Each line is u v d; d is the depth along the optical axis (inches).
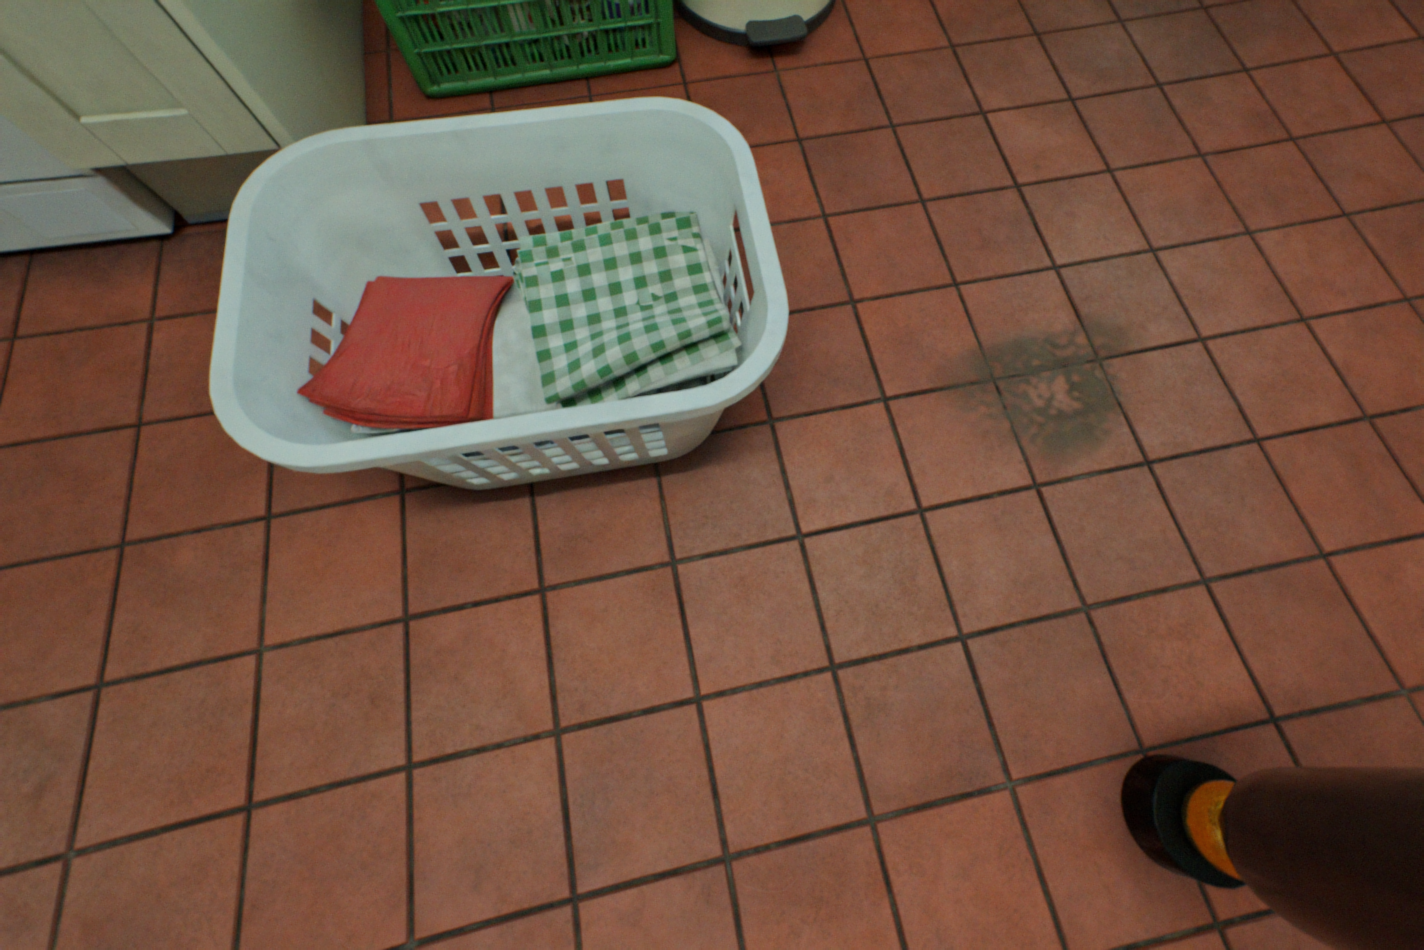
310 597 28.35
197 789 25.59
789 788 26.11
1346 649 28.78
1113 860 25.53
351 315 27.73
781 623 28.49
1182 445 32.18
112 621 27.94
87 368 32.07
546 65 38.92
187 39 25.11
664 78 40.50
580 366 24.91
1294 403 33.22
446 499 30.12
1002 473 31.35
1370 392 33.56
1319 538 30.60
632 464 30.45
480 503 30.10
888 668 27.90
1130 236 36.90
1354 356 34.33
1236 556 30.17
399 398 24.68
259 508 29.73
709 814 25.68
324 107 33.34
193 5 24.56
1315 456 32.15
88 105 26.94
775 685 27.54
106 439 30.79
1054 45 42.51
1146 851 25.42
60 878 24.55
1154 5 44.10
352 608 28.22
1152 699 27.74
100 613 27.92
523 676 27.38
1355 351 34.44
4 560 28.66
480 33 36.37
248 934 23.99
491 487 29.94
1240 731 27.44
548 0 39.78
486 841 25.15
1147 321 34.81
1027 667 28.07
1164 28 43.29
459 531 29.58
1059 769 26.76
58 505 29.59
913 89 40.74
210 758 25.98
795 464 31.25
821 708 27.25
